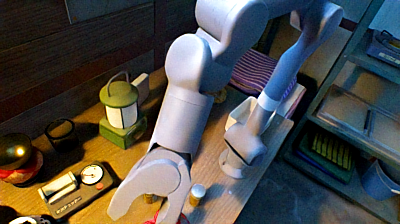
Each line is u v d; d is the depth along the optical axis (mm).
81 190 549
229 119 749
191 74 267
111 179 581
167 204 330
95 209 544
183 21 962
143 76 771
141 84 759
